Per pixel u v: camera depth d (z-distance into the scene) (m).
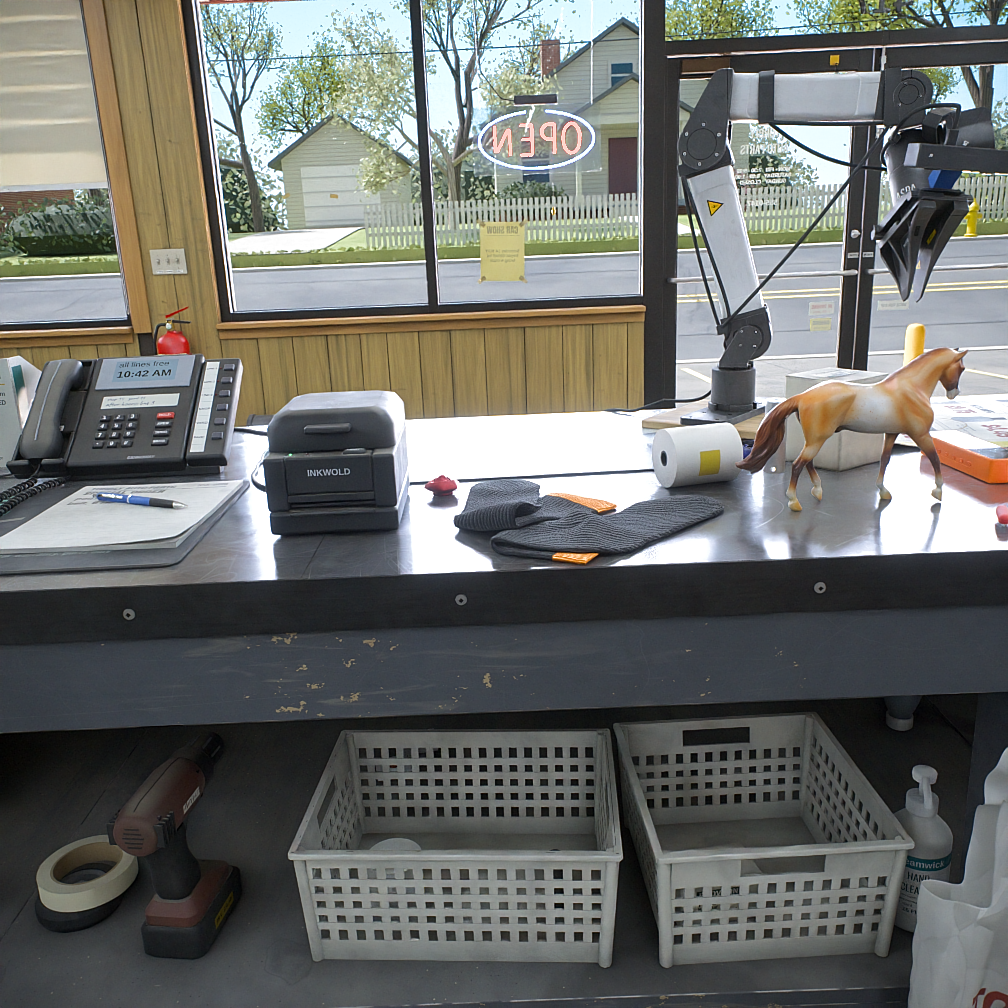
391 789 1.249
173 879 1.038
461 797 1.246
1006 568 0.813
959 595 0.820
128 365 1.282
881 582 0.816
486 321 4.546
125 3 4.159
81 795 1.390
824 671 0.846
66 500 1.066
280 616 0.821
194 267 4.477
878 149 4.434
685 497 0.977
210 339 4.573
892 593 0.819
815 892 0.996
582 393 4.661
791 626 0.833
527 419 1.467
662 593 0.817
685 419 1.301
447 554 0.859
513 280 4.605
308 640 0.834
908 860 1.032
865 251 4.564
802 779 1.249
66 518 0.995
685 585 0.815
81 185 4.395
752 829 1.239
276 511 0.917
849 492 0.999
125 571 0.851
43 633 0.823
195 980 1.031
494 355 4.605
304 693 0.848
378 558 0.856
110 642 0.833
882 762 1.386
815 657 0.842
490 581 0.813
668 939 1.004
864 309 4.642
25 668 0.839
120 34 4.193
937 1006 0.890
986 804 0.872
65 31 4.224
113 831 0.981
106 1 4.156
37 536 0.937
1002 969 0.889
